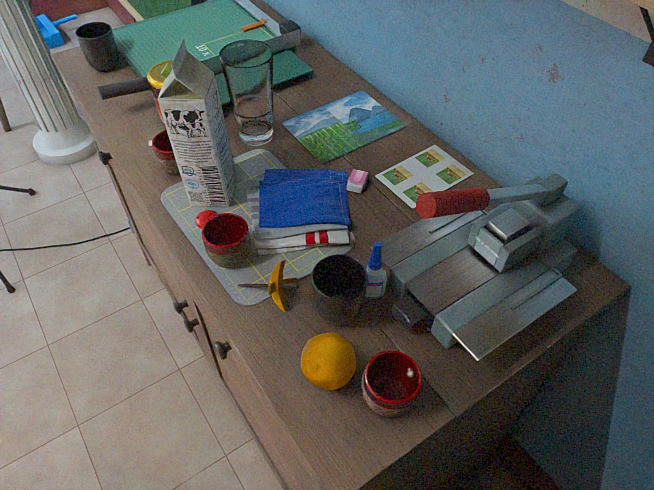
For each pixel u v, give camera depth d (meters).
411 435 0.633
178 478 1.338
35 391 1.489
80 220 1.918
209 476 1.341
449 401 0.661
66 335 1.607
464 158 0.963
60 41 2.700
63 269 1.772
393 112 1.053
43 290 1.716
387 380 0.675
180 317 1.649
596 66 0.676
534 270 0.732
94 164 2.117
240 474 1.344
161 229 0.849
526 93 0.788
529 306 0.693
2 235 1.870
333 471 0.606
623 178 0.713
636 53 0.627
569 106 0.735
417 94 1.007
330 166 0.948
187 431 1.416
